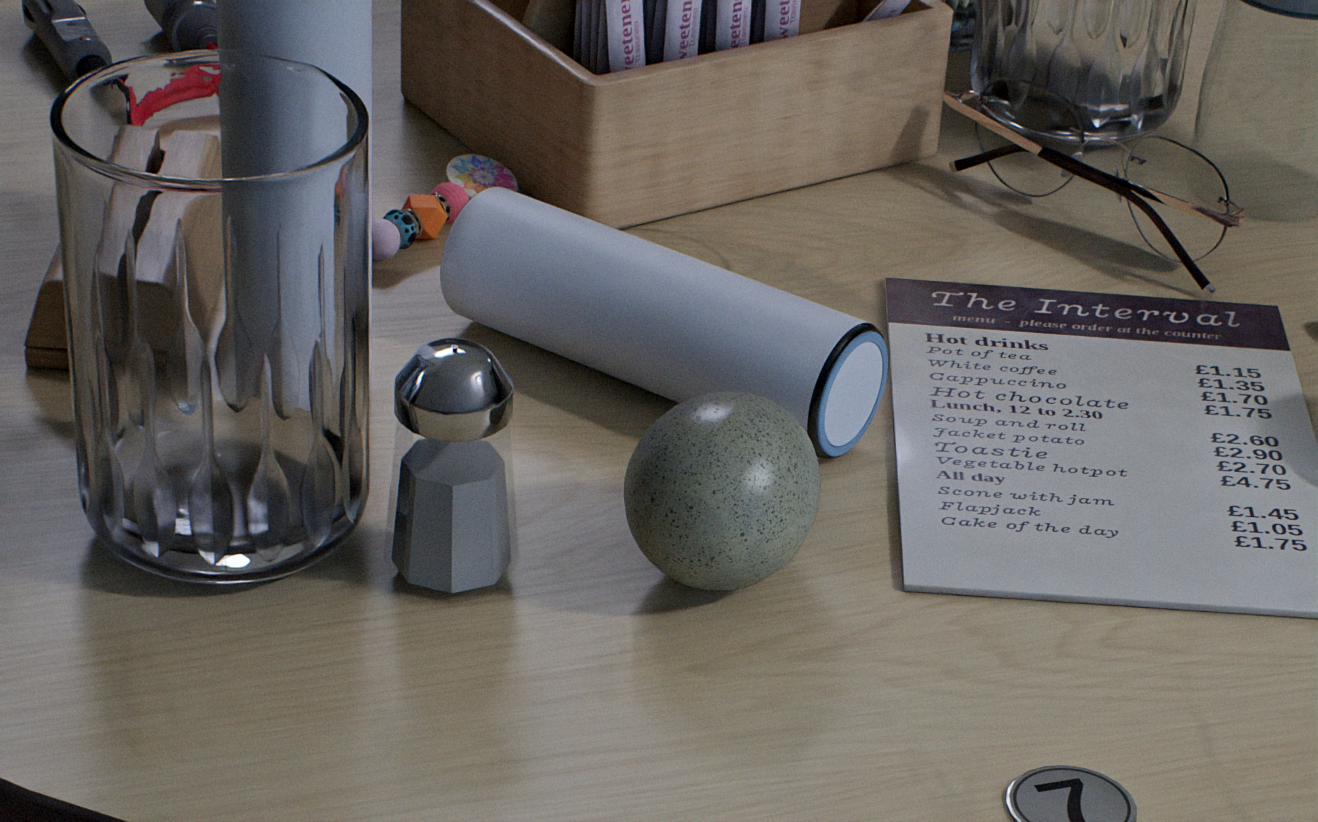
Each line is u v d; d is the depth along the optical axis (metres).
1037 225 1.167
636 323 1.002
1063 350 1.079
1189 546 0.977
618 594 0.930
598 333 1.011
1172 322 1.104
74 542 0.927
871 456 1.012
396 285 1.082
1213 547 0.978
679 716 0.880
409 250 1.104
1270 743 0.896
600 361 1.020
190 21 1.205
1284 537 0.987
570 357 1.032
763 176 1.158
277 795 0.833
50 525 0.934
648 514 0.901
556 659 0.899
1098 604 0.950
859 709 0.891
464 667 0.891
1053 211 1.179
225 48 0.929
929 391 1.046
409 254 1.102
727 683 0.896
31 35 1.229
